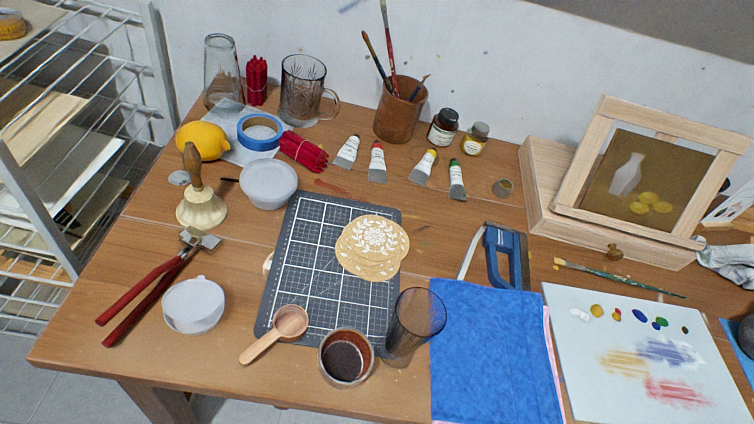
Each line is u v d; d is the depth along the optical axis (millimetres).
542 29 828
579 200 868
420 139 969
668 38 818
